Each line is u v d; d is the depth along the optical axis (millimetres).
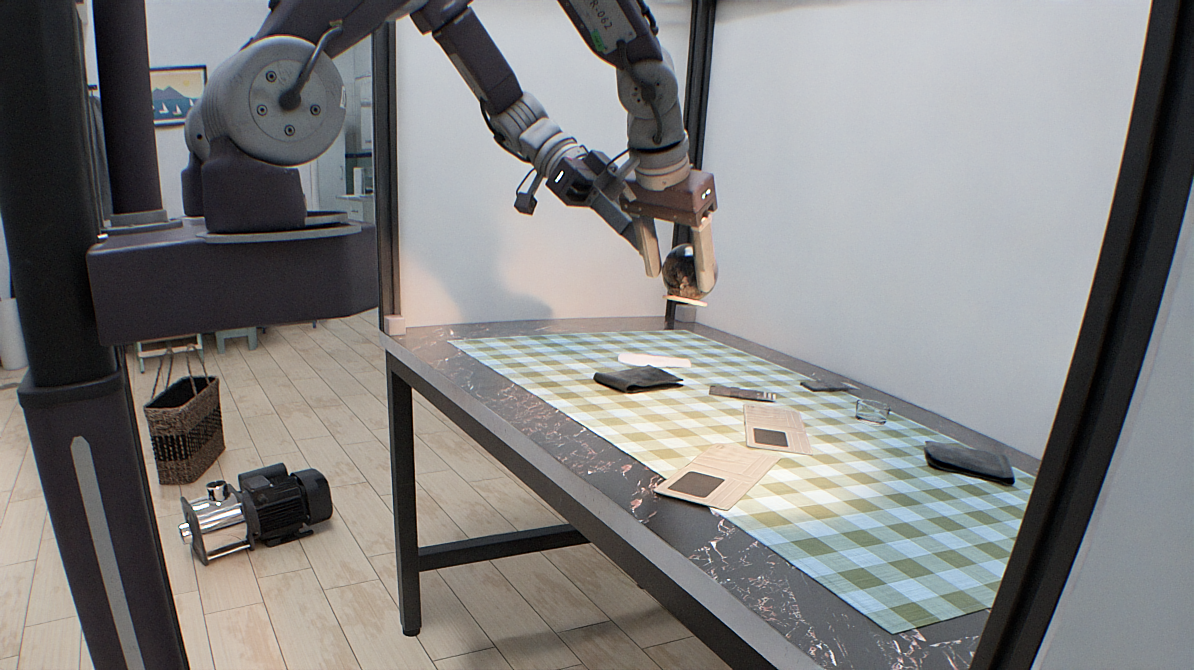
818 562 747
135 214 694
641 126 759
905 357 1297
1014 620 435
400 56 1324
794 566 740
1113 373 338
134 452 758
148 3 3901
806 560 749
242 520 2289
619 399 1191
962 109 1040
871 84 1178
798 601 683
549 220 1629
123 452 736
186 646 1937
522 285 1688
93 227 638
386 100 1338
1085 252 940
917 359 1274
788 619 656
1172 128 277
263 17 4240
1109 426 347
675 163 797
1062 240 966
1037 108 928
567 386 1243
